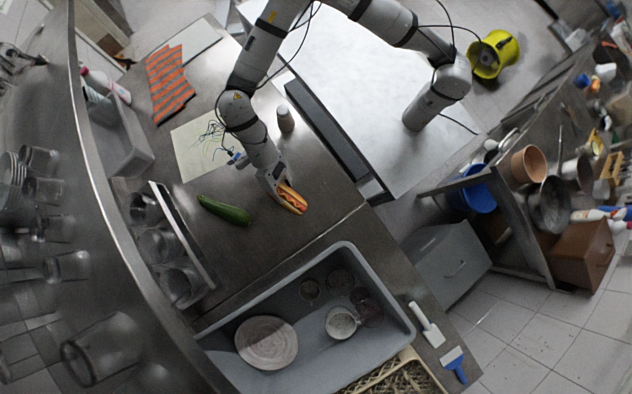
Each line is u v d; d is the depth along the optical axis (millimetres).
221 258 703
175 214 717
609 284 443
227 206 685
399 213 1583
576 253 538
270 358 639
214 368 243
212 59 791
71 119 260
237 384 528
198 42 798
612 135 767
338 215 718
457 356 647
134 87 785
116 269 233
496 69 1584
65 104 264
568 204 659
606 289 444
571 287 598
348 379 472
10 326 153
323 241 709
